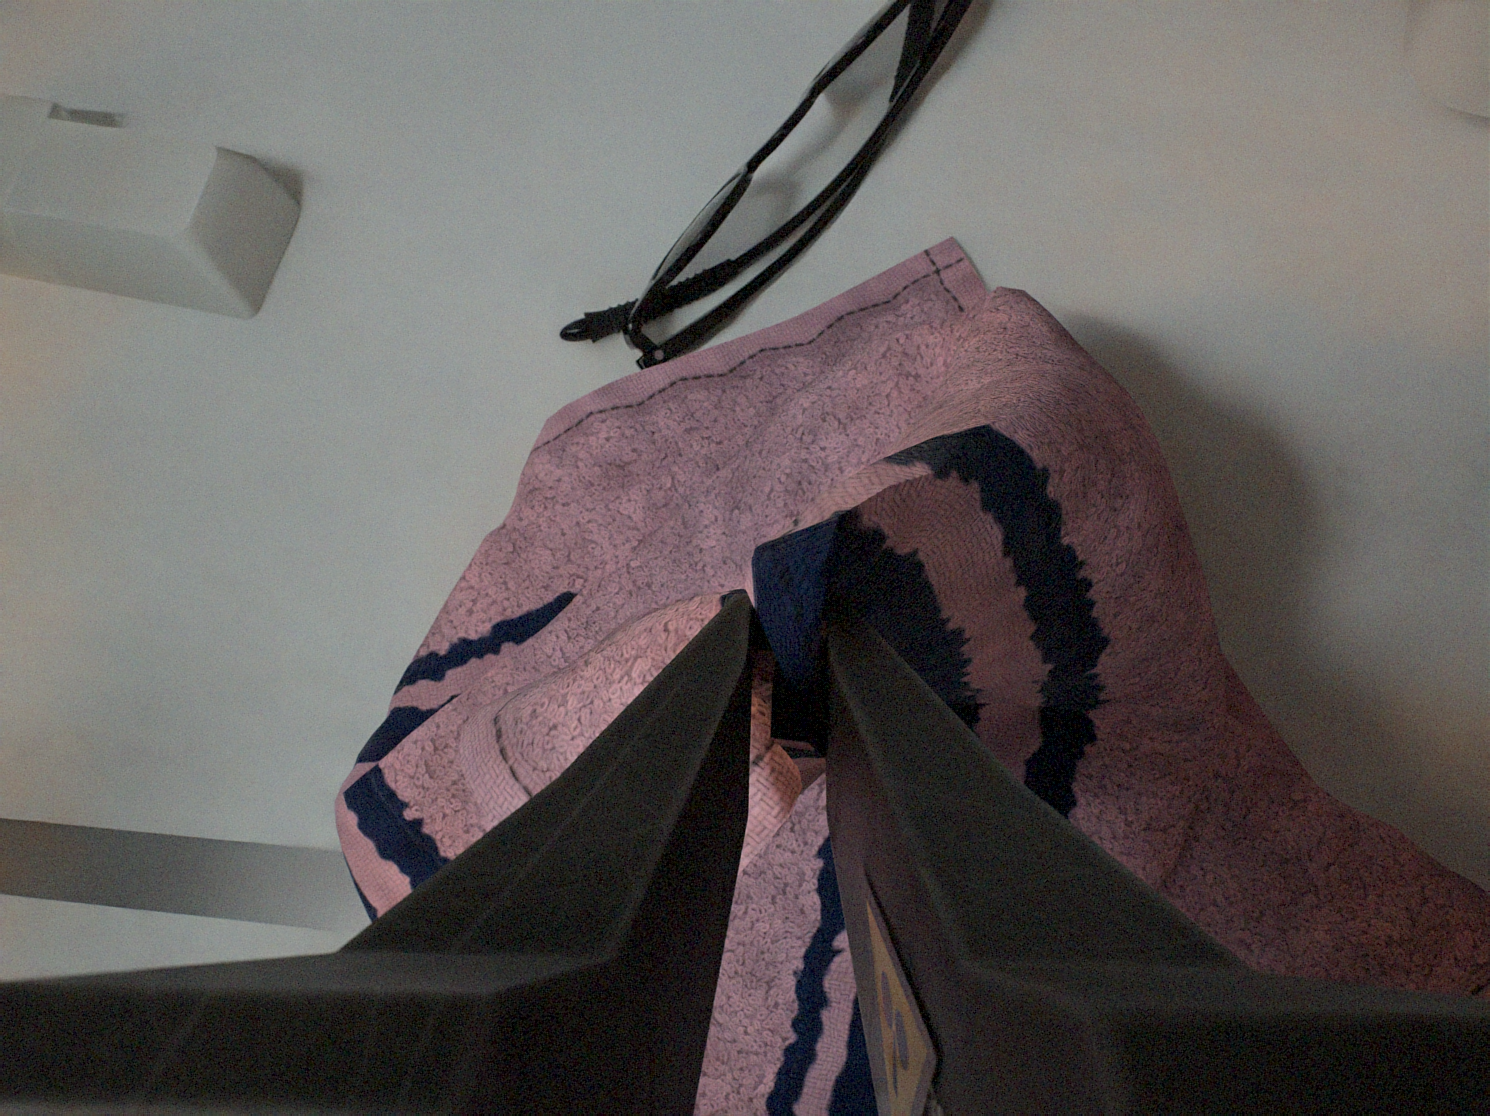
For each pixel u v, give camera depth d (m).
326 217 0.322
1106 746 0.229
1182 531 0.189
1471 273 0.276
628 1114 0.079
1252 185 0.290
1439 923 0.215
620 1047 0.075
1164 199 0.292
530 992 0.057
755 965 0.234
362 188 0.323
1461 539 0.257
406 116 0.329
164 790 0.276
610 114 0.320
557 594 0.270
